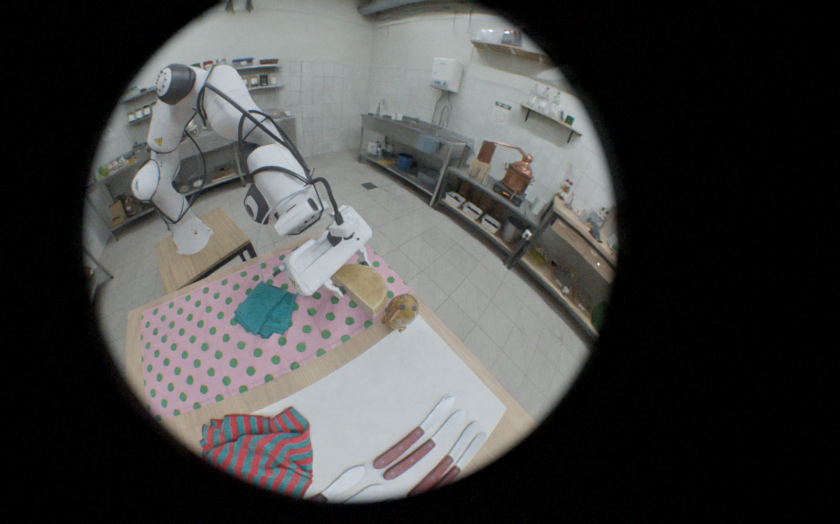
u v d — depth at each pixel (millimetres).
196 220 588
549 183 1317
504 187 1473
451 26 1266
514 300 1322
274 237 1738
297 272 276
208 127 1721
